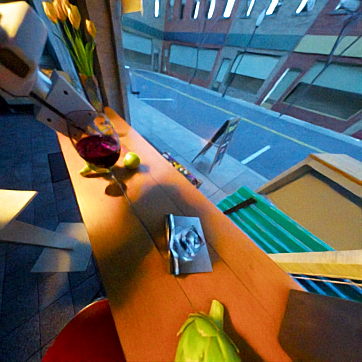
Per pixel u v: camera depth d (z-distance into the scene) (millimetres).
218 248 285
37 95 161
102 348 312
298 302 218
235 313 211
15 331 665
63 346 305
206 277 241
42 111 175
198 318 164
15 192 490
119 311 190
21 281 799
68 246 889
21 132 1929
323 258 317
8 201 461
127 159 381
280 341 191
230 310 213
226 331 194
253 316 212
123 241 261
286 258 401
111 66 757
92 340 318
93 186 349
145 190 371
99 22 608
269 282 253
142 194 359
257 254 291
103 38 654
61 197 1265
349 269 273
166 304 205
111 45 691
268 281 254
